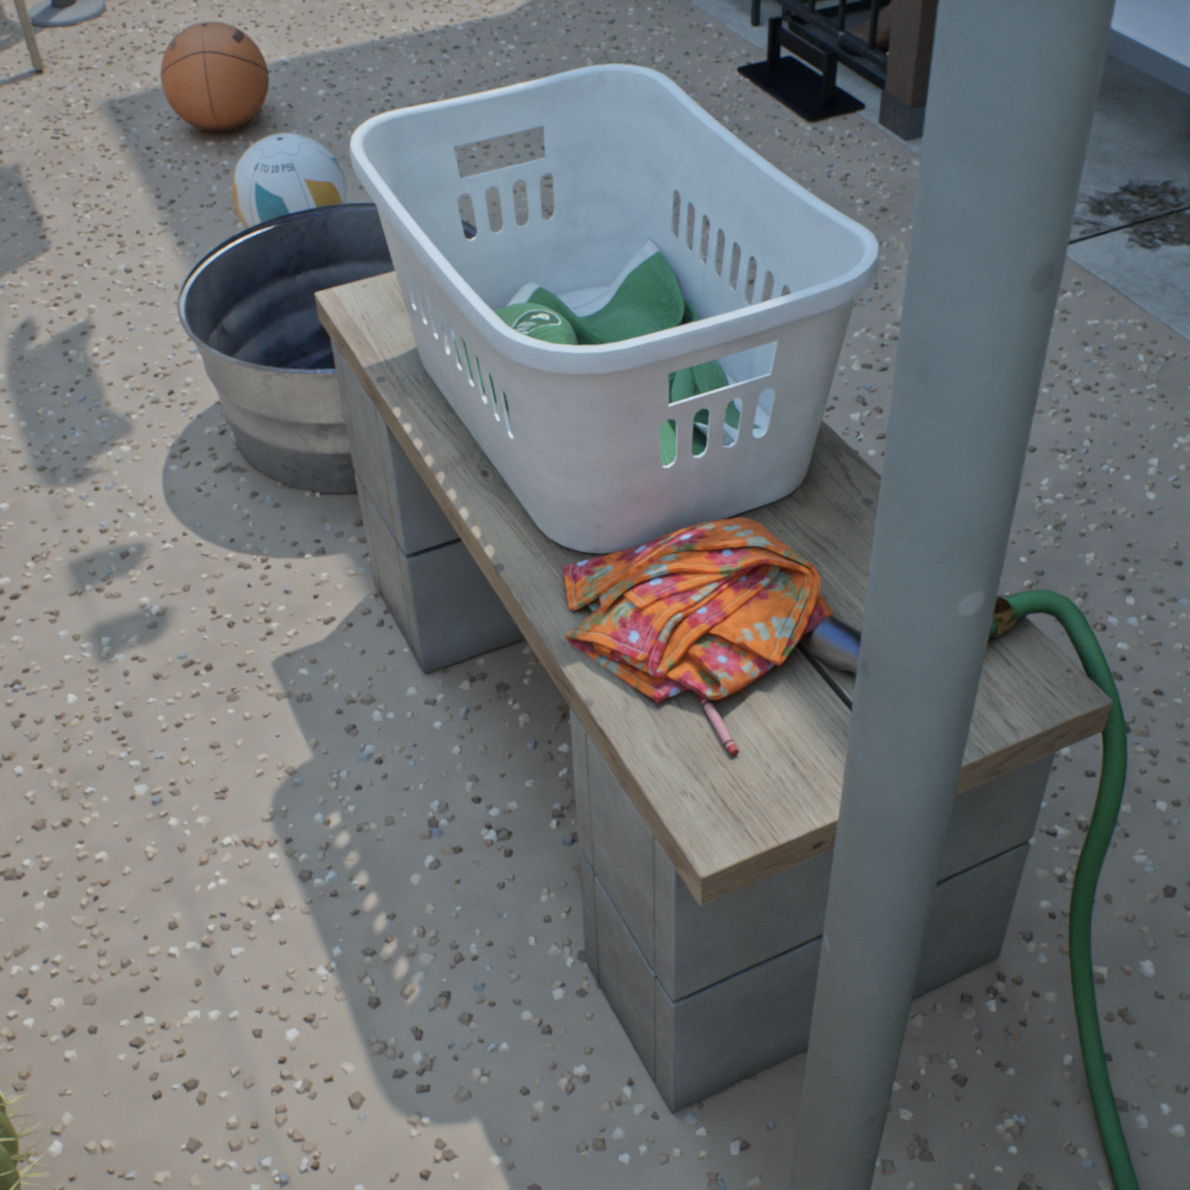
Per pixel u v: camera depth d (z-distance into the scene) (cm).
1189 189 275.7
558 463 127.6
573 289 170.2
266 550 205.1
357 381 166.0
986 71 49.6
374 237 233.0
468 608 182.2
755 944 127.4
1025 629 127.0
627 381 120.2
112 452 223.1
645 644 121.8
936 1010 148.2
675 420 126.3
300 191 254.2
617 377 119.5
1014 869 141.2
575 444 125.0
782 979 133.6
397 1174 137.2
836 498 141.1
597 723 120.7
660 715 120.9
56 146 304.9
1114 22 277.2
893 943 83.5
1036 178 51.7
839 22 308.4
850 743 75.9
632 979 137.4
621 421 123.3
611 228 166.8
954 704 70.4
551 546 137.2
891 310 246.9
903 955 84.6
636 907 127.9
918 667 68.4
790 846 111.6
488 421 139.9
